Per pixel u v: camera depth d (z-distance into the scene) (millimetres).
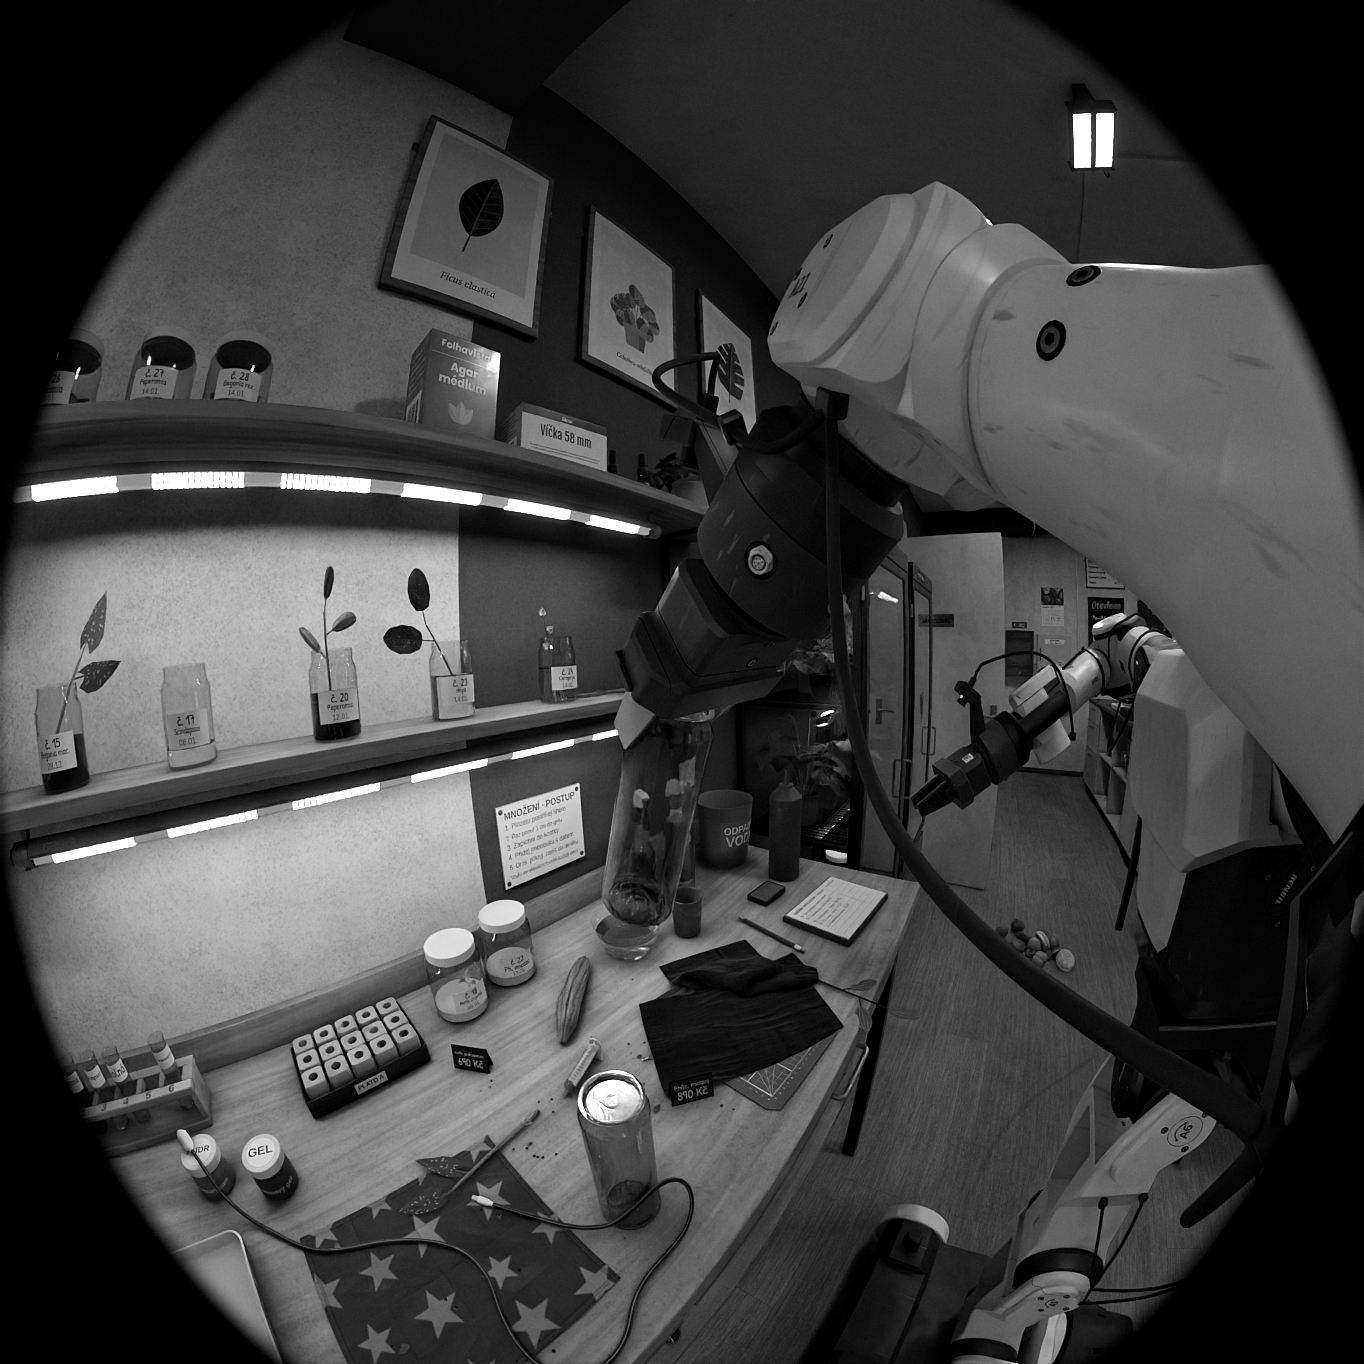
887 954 734
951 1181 866
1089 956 1609
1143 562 50
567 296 822
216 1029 347
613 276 900
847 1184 956
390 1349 132
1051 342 55
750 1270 740
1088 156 459
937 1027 1514
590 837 998
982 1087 1164
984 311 73
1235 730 169
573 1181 360
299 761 398
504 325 701
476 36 336
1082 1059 1089
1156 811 277
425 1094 439
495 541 771
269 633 468
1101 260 871
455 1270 232
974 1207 756
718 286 1295
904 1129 1101
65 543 183
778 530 185
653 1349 201
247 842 442
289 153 269
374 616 603
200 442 279
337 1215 238
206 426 262
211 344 305
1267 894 143
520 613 829
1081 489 60
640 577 1089
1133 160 398
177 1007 309
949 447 96
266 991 438
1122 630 557
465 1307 198
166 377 211
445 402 529
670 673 248
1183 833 213
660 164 954
